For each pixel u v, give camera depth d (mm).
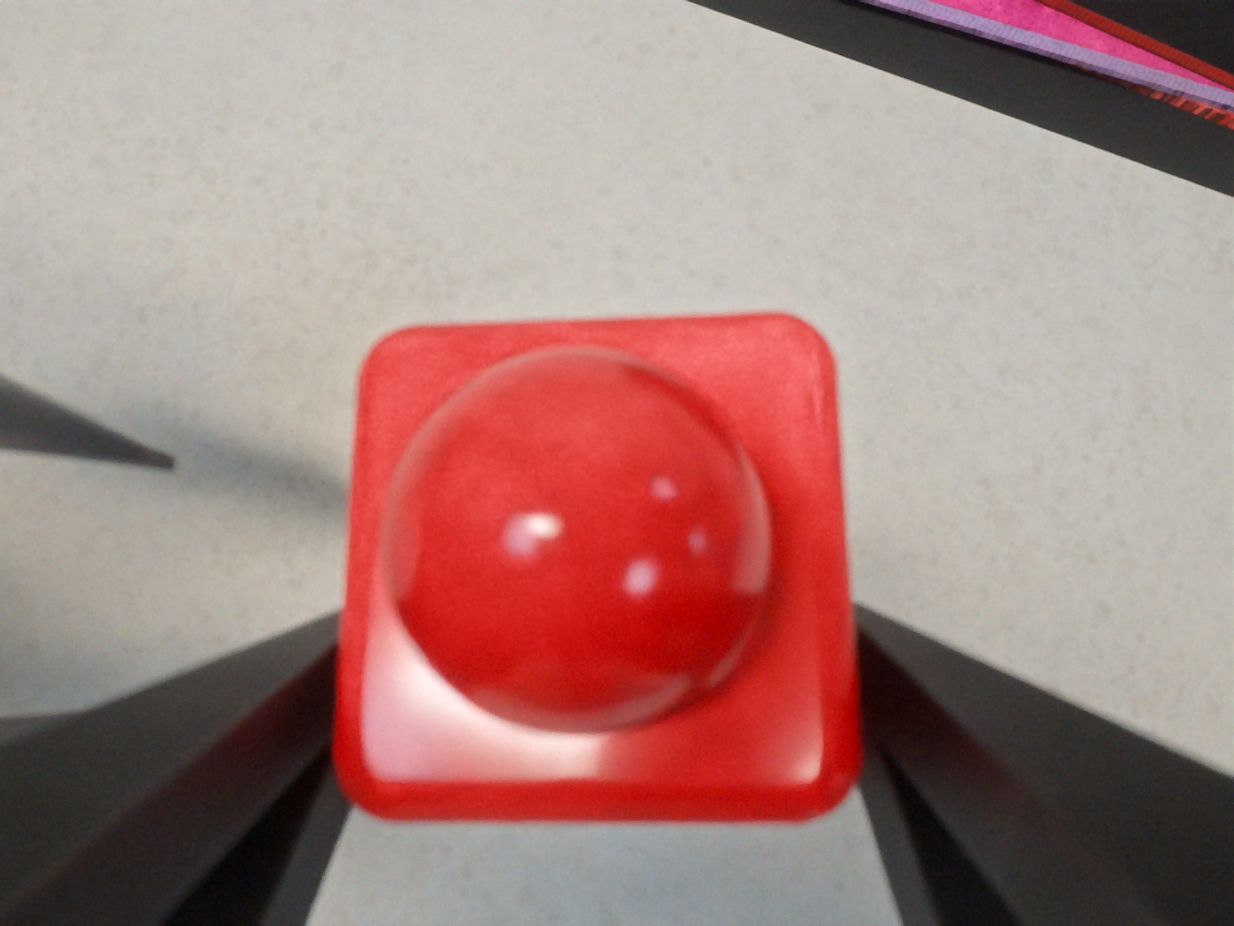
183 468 230
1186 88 258
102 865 55
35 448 76
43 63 245
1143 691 236
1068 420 247
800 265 249
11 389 75
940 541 239
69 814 57
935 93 260
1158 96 263
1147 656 237
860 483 240
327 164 245
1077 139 261
